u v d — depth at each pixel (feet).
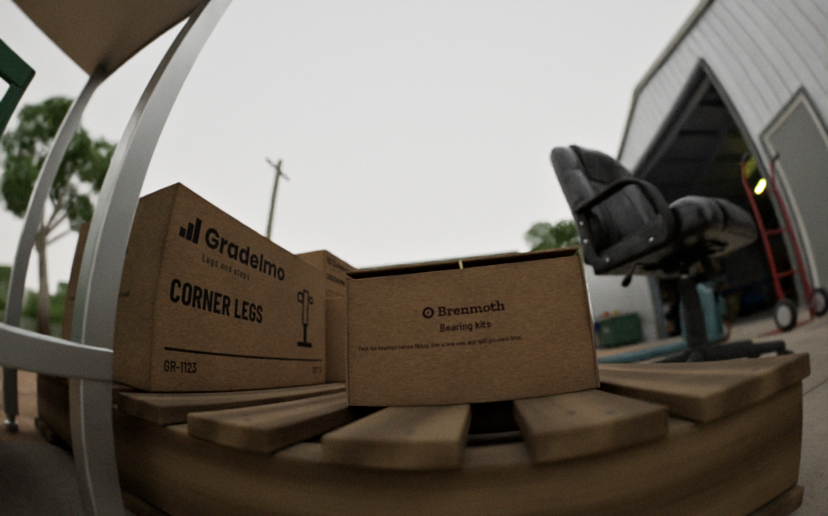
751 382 0.501
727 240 2.531
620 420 0.561
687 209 2.337
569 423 0.612
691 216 2.297
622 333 21.159
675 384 0.749
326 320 2.931
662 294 31.043
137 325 1.060
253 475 0.672
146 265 1.148
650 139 17.155
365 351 1.236
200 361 1.289
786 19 4.564
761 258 29.770
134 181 0.782
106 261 0.665
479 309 1.214
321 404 1.211
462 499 0.592
